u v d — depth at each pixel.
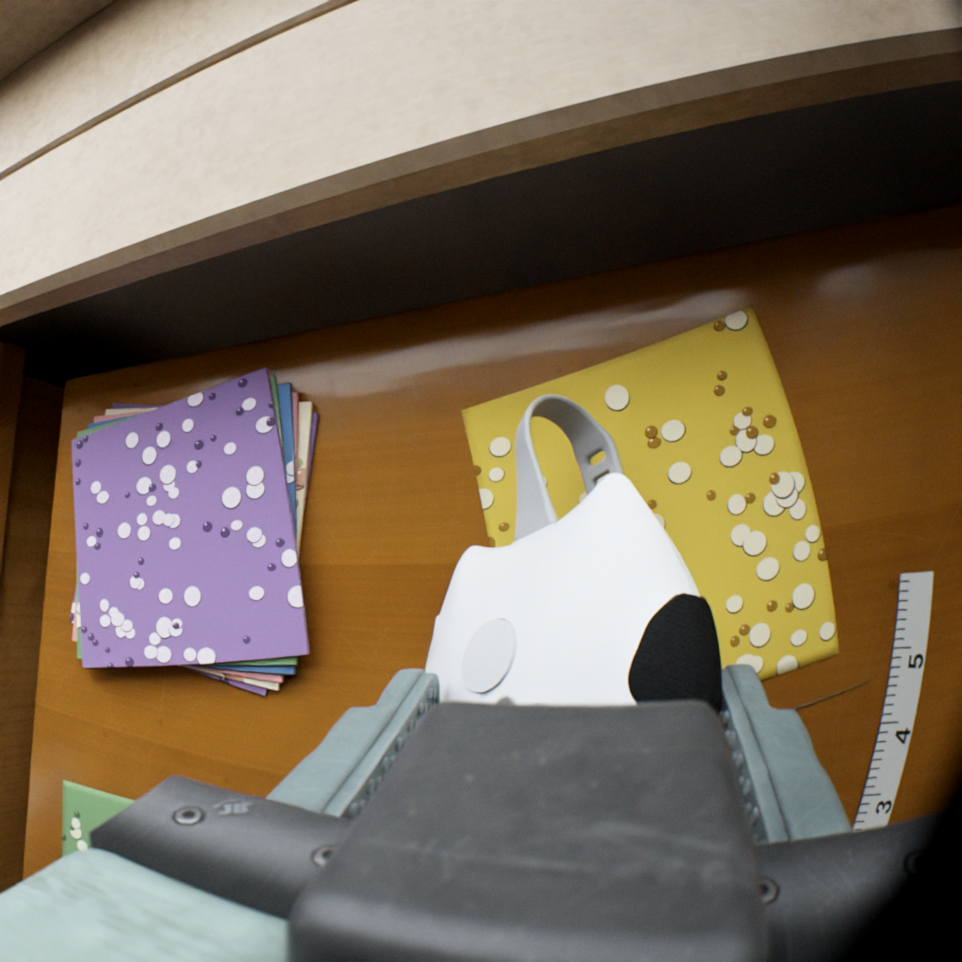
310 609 0.237
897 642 0.070
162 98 0.260
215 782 0.239
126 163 0.265
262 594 0.241
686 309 0.158
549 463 0.186
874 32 0.059
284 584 0.236
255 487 0.258
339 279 0.434
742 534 0.128
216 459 0.277
